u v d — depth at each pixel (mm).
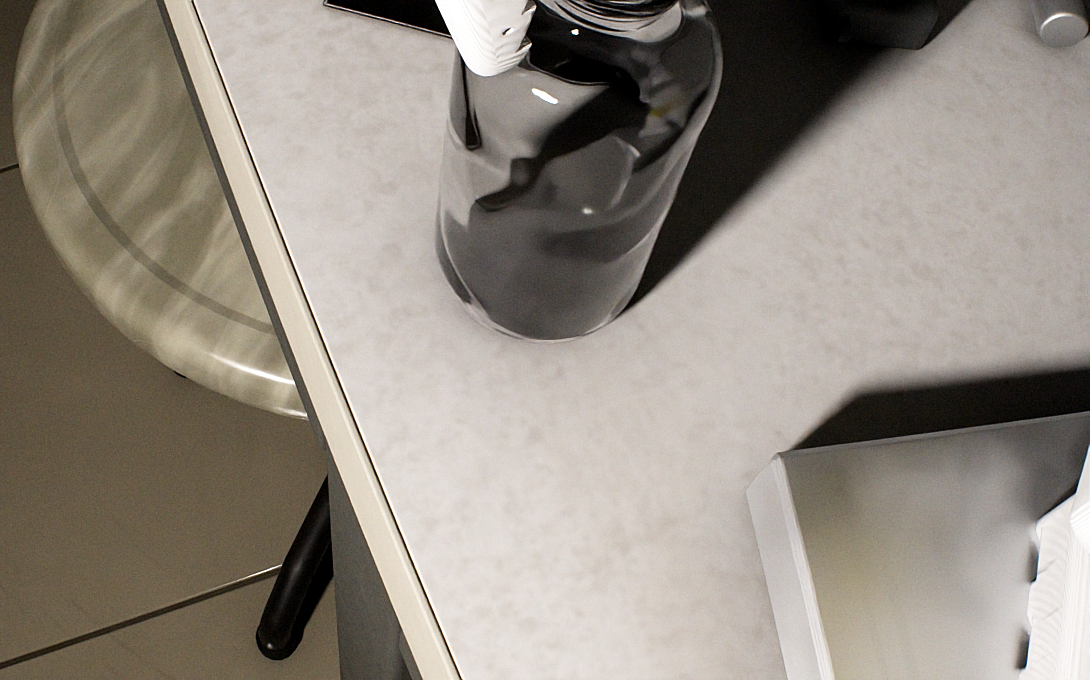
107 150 528
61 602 954
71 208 512
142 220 515
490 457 221
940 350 240
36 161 521
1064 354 243
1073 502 175
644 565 216
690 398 230
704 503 222
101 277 502
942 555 202
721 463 225
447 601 210
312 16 258
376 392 224
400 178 243
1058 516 198
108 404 1027
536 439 224
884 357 238
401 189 242
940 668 194
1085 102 273
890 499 205
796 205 250
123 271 502
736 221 247
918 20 260
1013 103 270
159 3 360
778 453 208
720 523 220
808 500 204
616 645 209
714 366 233
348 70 253
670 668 209
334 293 232
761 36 269
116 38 554
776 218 248
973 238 252
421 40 258
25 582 957
